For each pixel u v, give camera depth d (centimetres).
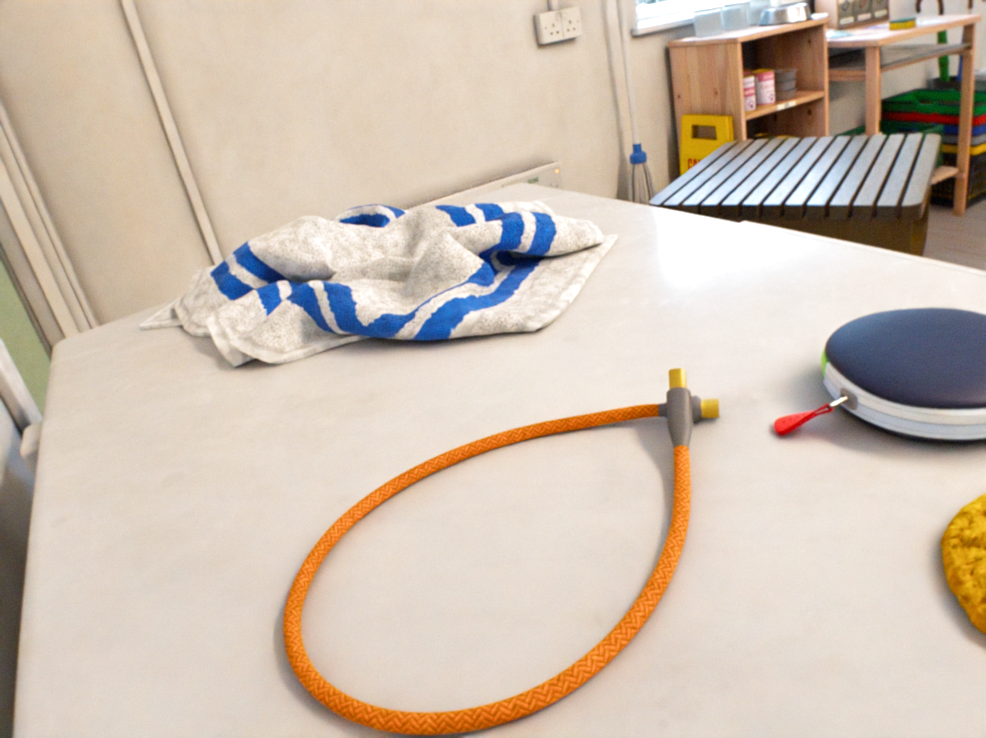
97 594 29.6
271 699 22.9
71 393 51.7
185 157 169.5
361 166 193.9
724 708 19.5
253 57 171.2
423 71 193.6
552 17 203.4
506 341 44.5
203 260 181.2
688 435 30.0
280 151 182.0
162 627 27.0
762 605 22.4
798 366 35.0
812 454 28.7
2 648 43.0
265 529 31.6
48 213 155.0
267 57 172.8
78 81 154.1
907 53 238.1
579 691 21.0
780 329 38.8
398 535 29.5
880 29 232.9
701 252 51.7
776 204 136.3
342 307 47.6
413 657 23.5
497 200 77.8
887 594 21.7
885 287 40.9
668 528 26.6
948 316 31.4
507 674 22.1
